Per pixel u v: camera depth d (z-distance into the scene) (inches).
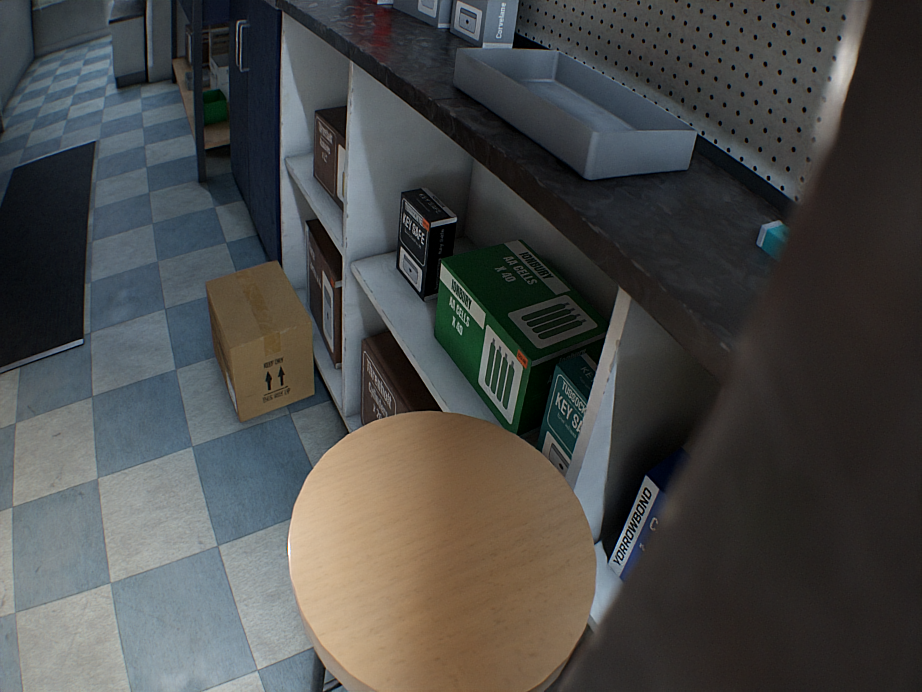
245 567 47.65
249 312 58.76
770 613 3.00
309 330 59.71
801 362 2.76
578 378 31.83
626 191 24.19
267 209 72.65
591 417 24.84
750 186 29.19
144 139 110.50
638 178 25.62
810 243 2.63
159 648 39.94
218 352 62.81
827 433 2.65
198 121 91.32
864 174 2.30
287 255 68.16
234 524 50.57
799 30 23.15
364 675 17.69
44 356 59.91
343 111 55.57
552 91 33.30
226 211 90.92
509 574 21.46
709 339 17.54
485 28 38.79
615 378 23.78
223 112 101.89
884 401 2.34
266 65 62.39
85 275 73.38
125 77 136.90
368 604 19.66
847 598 2.54
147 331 67.16
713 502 3.35
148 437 55.47
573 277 42.23
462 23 41.08
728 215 24.71
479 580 21.10
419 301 45.37
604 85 31.56
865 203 2.32
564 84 34.39
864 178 2.30
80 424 54.33
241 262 80.85
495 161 25.66
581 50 37.06
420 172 47.88
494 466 25.26
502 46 40.30
